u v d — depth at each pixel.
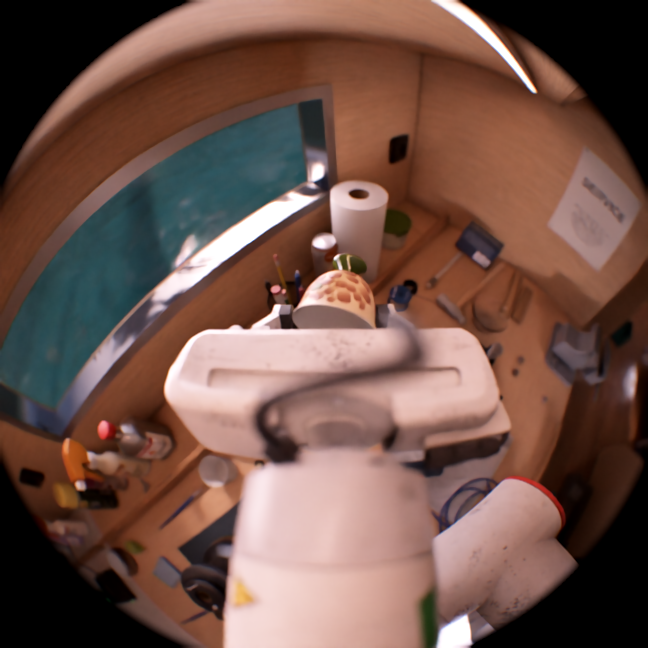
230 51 0.151
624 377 1.051
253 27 0.076
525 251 0.548
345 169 0.480
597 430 0.945
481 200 0.561
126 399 0.388
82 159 0.126
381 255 0.653
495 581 0.056
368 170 0.536
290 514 0.057
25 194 0.077
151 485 0.391
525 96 0.226
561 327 0.458
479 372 0.123
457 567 0.077
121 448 0.308
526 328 0.516
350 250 0.502
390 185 0.654
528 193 0.425
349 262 0.217
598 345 0.338
